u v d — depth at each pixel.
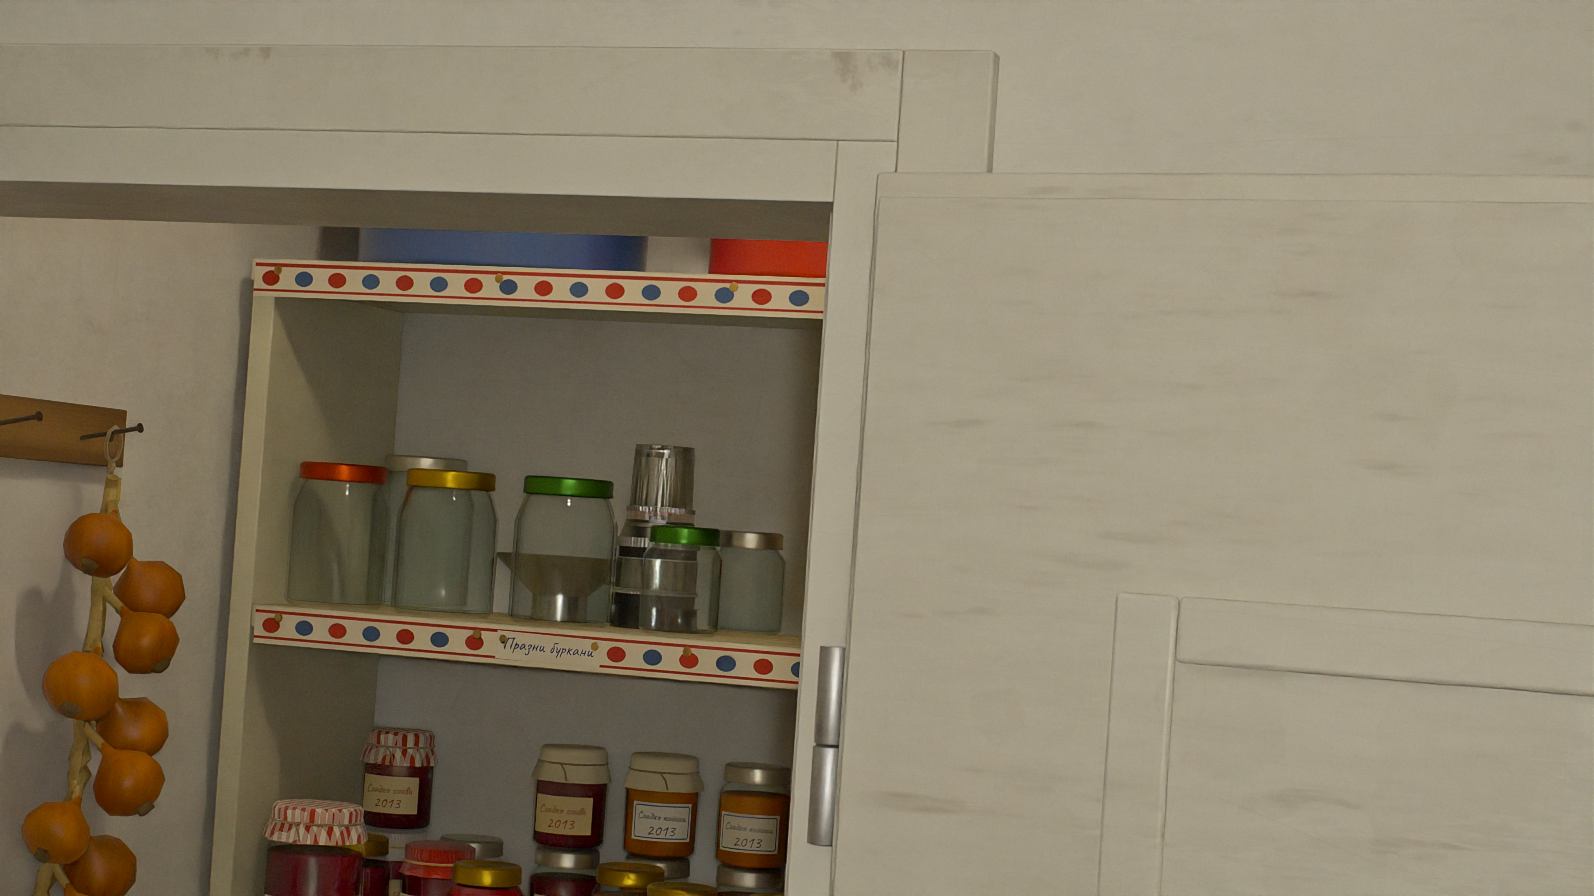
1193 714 1.003
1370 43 1.073
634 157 1.152
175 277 2.409
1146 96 1.099
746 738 2.643
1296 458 0.993
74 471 2.268
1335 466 0.986
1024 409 1.040
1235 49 1.089
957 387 1.053
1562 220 0.956
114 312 2.315
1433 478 0.970
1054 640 1.028
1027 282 1.043
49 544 2.238
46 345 2.219
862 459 1.068
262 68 1.209
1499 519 0.959
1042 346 1.039
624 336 2.707
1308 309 0.994
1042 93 1.112
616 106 1.156
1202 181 1.043
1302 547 0.989
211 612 2.501
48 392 2.225
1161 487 1.014
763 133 1.135
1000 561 1.040
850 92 1.124
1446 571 0.966
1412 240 0.979
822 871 1.108
